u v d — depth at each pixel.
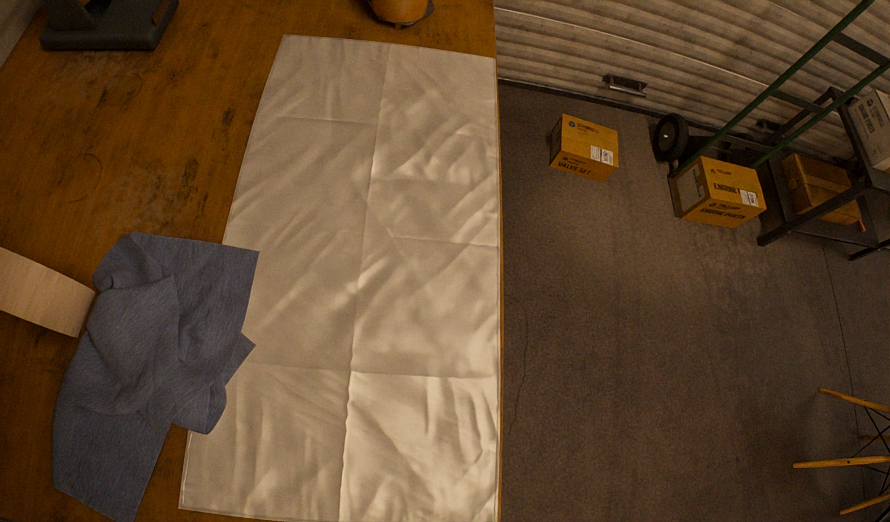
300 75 0.531
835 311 1.686
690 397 1.414
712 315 1.549
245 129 0.491
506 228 1.527
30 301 0.288
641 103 1.815
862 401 1.310
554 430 1.303
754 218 1.775
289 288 0.434
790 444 1.408
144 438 0.354
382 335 0.433
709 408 1.410
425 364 0.430
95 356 0.368
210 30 0.539
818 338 1.611
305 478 0.372
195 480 0.352
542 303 1.449
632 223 1.631
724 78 1.597
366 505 0.373
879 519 1.343
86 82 0.480
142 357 0.359
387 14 0.563
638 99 1.800
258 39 0.544
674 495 1.277
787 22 1.283
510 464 1.245
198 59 0.518
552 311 1.445
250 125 0.494
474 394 0.427
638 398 1.383
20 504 0.306
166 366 0.358
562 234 1.557
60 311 0.313
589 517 1.217
